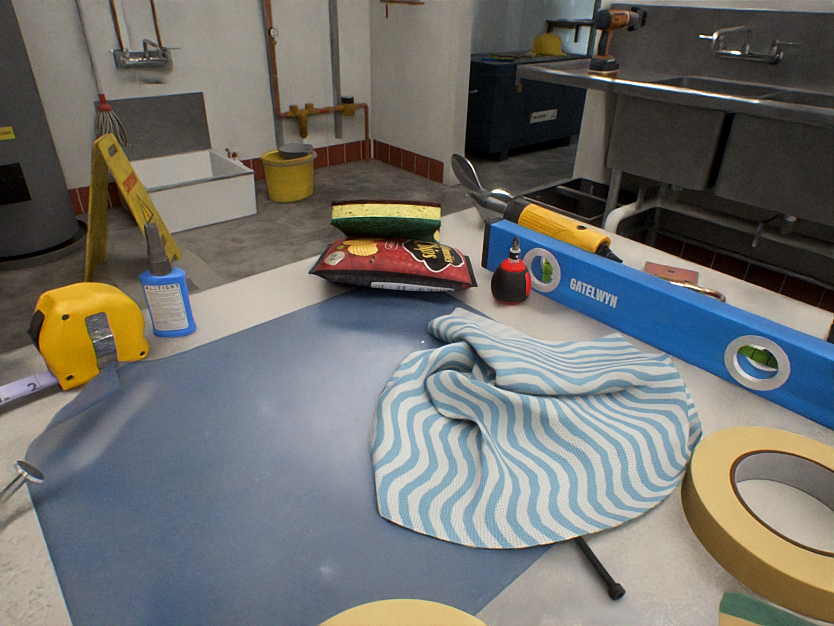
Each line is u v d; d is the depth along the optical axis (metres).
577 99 4.715
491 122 4.161
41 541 0.340
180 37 3.216
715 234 2.581
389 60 3.925
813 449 0.385
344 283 0.574
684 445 0.402
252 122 3.690
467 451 0.403
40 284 2.483
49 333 0.427
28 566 0.326
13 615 0.301
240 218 3.232
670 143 1.994
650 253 0.713
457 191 3.756
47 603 0.307
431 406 0.442
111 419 0.432
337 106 3.963
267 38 3.512
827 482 0.371
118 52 3.021
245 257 2.777
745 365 0.486
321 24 3.731
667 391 0.447
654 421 0.425
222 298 0.594
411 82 3.823
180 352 0.510
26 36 2.771
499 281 0.579
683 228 2.690
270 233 3.050
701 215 2.219
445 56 3.514
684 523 0.361
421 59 3.683
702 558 0.340
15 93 2.397
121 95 3.138
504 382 0.426
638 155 2.100
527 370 0.438
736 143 1.830
